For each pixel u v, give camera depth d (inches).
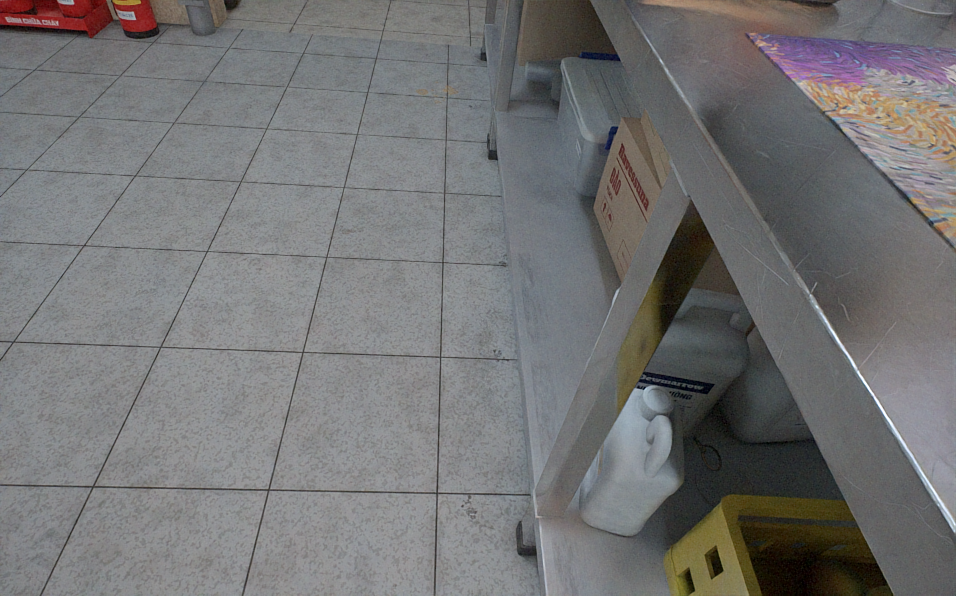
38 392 40.60
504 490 38.13
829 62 16.79
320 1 102.20
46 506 34.96
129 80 75.11
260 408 41.13
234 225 55.58
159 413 40.18
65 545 33.44
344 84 79.34
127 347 44.03
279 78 79.05
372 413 41.59
